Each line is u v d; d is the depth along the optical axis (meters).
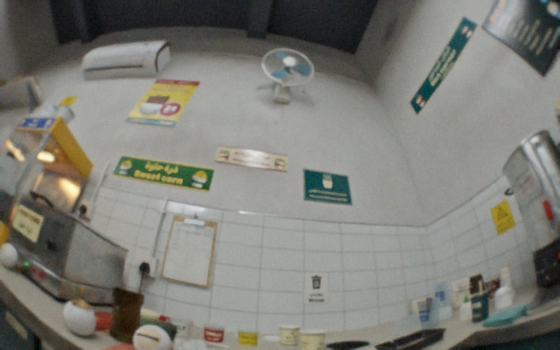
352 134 1.496
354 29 2.283
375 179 1.293
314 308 0.789
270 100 1.515
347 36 2.389
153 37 1.951
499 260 0.561
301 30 2.379
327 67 2.103
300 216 1.039
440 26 0.991
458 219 0.902
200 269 0.778
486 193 0.730
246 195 1.041
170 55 1.595
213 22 2.246
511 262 0.486
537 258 0.230
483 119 0.764
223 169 1.096
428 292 0.900
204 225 0.890
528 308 0.147
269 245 0.918
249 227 0.946
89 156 0.926
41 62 1.435
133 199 0.874
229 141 1.212
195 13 2.093
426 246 1.075
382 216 1.141
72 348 0.119
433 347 0.275
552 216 0.195
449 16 0.869
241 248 0.883
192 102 1.345
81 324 0.170
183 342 0.336
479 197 0.775
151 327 0.244
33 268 0.230
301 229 0.994
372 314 0.803
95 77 1.334
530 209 0.307
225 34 2.192
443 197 1.058
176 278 0.729
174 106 1.286
